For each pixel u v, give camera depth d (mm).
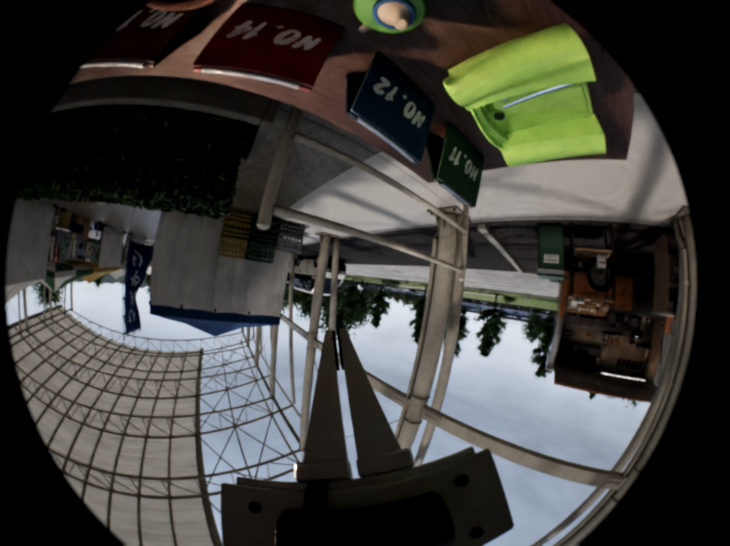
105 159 321
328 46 142
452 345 2548
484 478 56
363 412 108
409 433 2285
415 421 2280
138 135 402
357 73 228
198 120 557
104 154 320
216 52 97
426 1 70
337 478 75
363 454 87
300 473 77
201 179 626
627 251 1111
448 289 2276
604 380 1267
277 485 70
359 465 81
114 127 307
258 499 55
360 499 58
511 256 3433
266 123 678
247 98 594
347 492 62
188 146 573
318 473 77
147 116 406
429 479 63
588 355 1932
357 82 240
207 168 640
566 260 2654
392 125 239
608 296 1635
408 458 82
